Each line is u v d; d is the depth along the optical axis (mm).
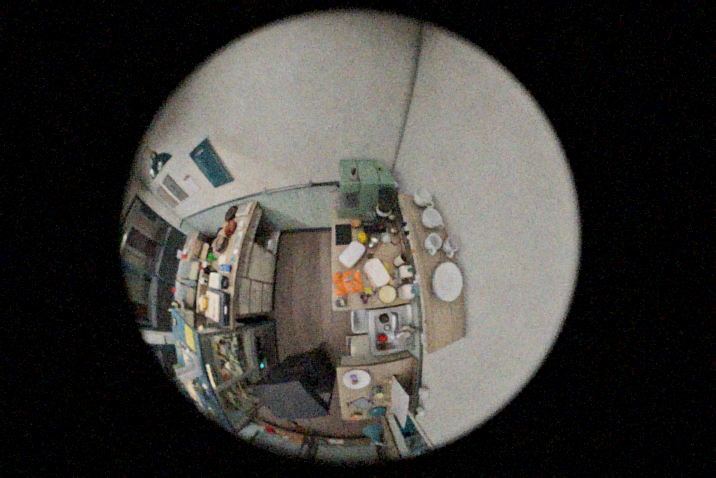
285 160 891
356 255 864
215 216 1351
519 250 133
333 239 1036
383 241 1011
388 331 837
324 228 2025
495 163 172
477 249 305
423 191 520
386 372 546
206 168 625
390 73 299
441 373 286
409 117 558
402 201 552
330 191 1308
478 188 273
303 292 1643
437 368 333
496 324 154
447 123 300
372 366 580
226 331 540
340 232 1059
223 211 1300
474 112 148
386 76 324
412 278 827
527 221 104
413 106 464
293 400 339
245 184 1014
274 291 1622
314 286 1689
